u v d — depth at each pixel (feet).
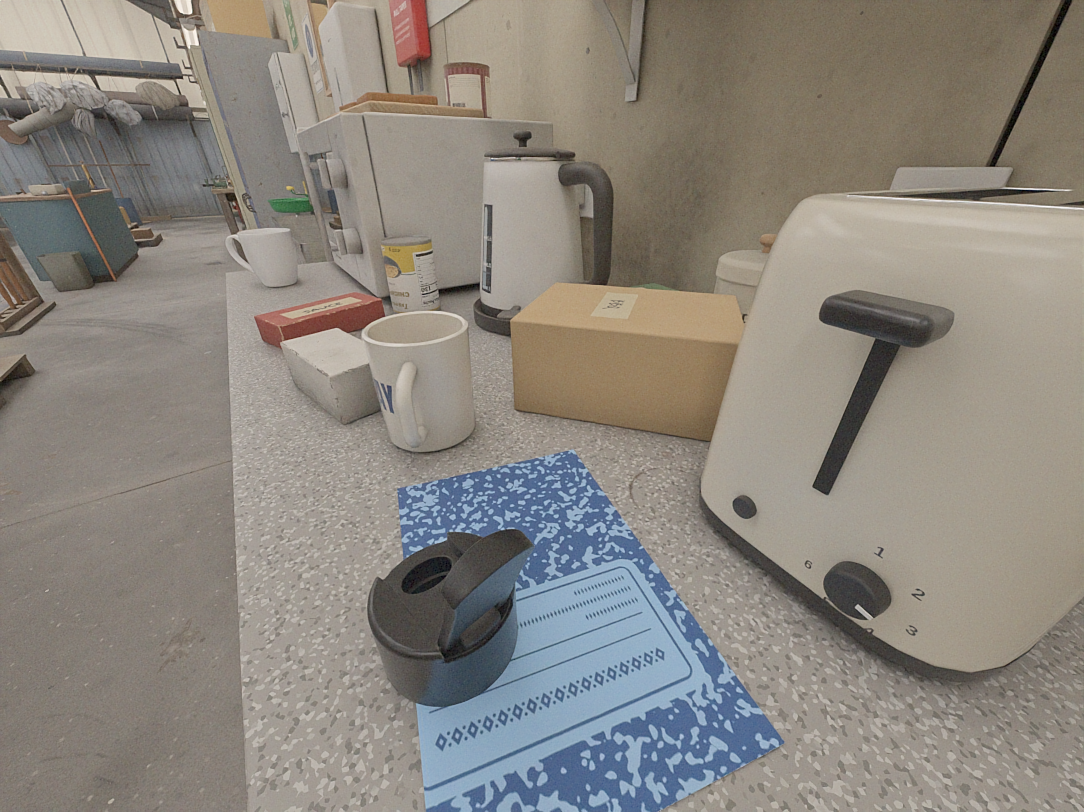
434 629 0.573
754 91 1.628
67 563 4.418
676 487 0.989
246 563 0.804
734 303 1.278
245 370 1.573
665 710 0.583
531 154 1.581
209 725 3.125
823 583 0.628
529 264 1.747
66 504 5.202
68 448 6.254
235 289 2.632
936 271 0.465
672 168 2.025
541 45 2.512
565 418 1.262
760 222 1.756
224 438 6.470
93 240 14.870
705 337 1.026
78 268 14.370
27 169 30.742
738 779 0.516
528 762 0.532
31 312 11.872
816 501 0.640
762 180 1.700
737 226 1.842
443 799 0.500
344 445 1.145
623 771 0.523
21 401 7.540
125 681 3.394
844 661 0.639
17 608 3.960
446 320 1.151
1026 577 0.482
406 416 0.918
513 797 0.502
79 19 29.286
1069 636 0.668
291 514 0.918
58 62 27.791
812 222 0.579
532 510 0.925
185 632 3.755
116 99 30.213
